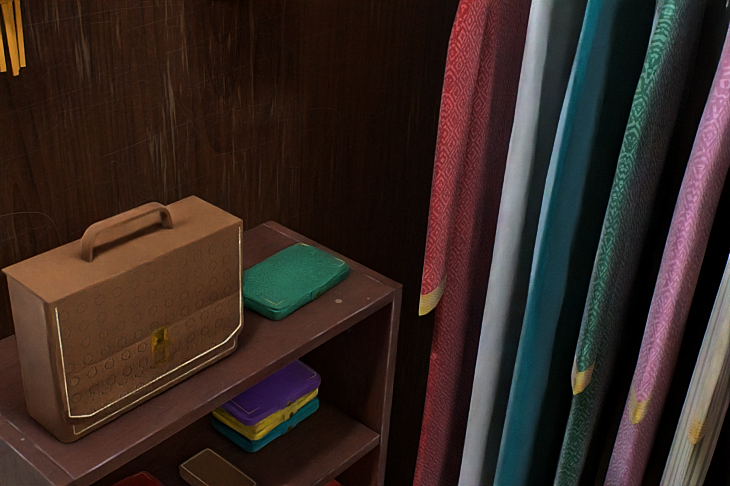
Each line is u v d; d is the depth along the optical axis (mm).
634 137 1056
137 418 1040
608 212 1109
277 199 1481
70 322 923
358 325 1399
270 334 1201
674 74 1116
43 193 1127
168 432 1039
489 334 1377
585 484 1625
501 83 1361
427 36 1641
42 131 1094
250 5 1281
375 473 1497
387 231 1774
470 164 1337
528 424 1421
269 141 1415
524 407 1394
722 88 980
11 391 1068
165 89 1217
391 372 1401
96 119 1148
